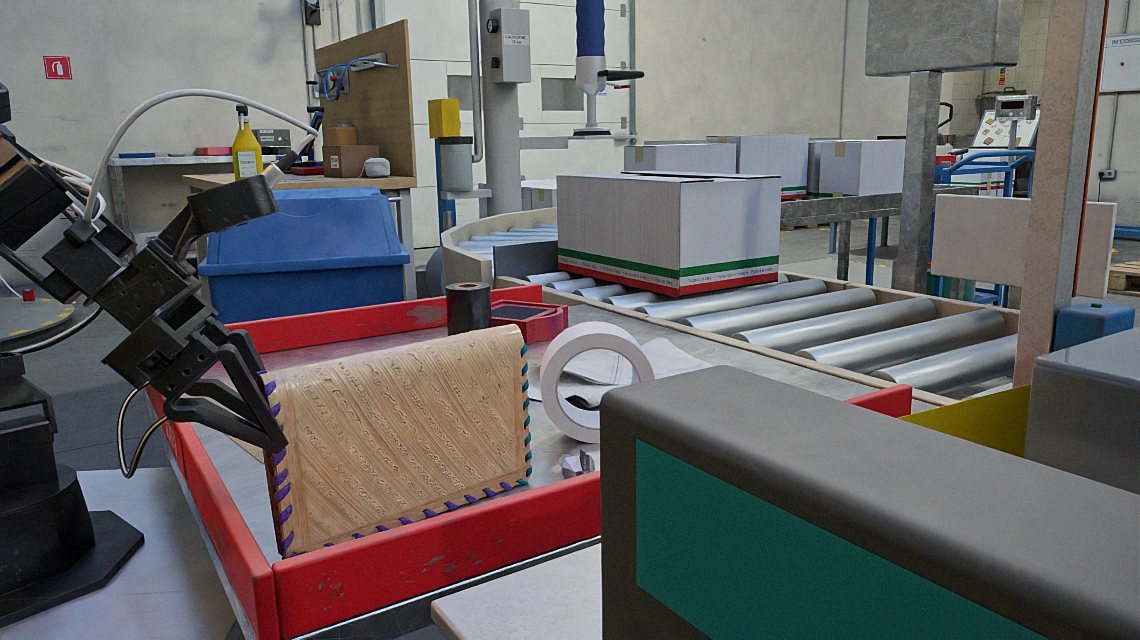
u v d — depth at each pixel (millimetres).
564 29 7974
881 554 179
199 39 6323
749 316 1299
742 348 1096
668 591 248
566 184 1654
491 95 3105
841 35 10237
